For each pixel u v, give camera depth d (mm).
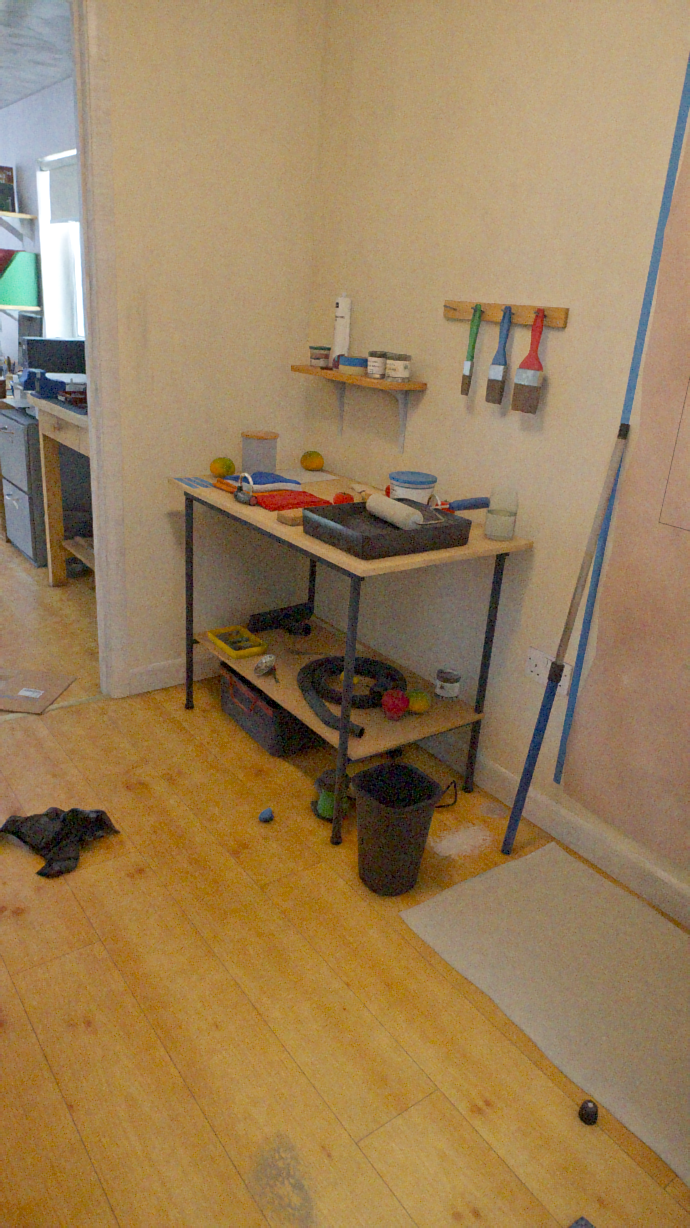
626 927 1923
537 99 1911
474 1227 1274
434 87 2160
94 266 2319
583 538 2011
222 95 2369
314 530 1991
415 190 2277
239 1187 1307
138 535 2674
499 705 2343
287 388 2818
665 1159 1397
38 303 4935
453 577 2411
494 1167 1365
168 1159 1341
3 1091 1433
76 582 3869
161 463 2638
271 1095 1461
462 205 2149
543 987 1735
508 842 2138
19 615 3446
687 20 1607
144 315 2448
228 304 2592
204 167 2407
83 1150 1346
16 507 4075
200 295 2529
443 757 2566
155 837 2121
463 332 2219
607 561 1965
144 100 2252
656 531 1837
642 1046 1611
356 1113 1439
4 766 2381
